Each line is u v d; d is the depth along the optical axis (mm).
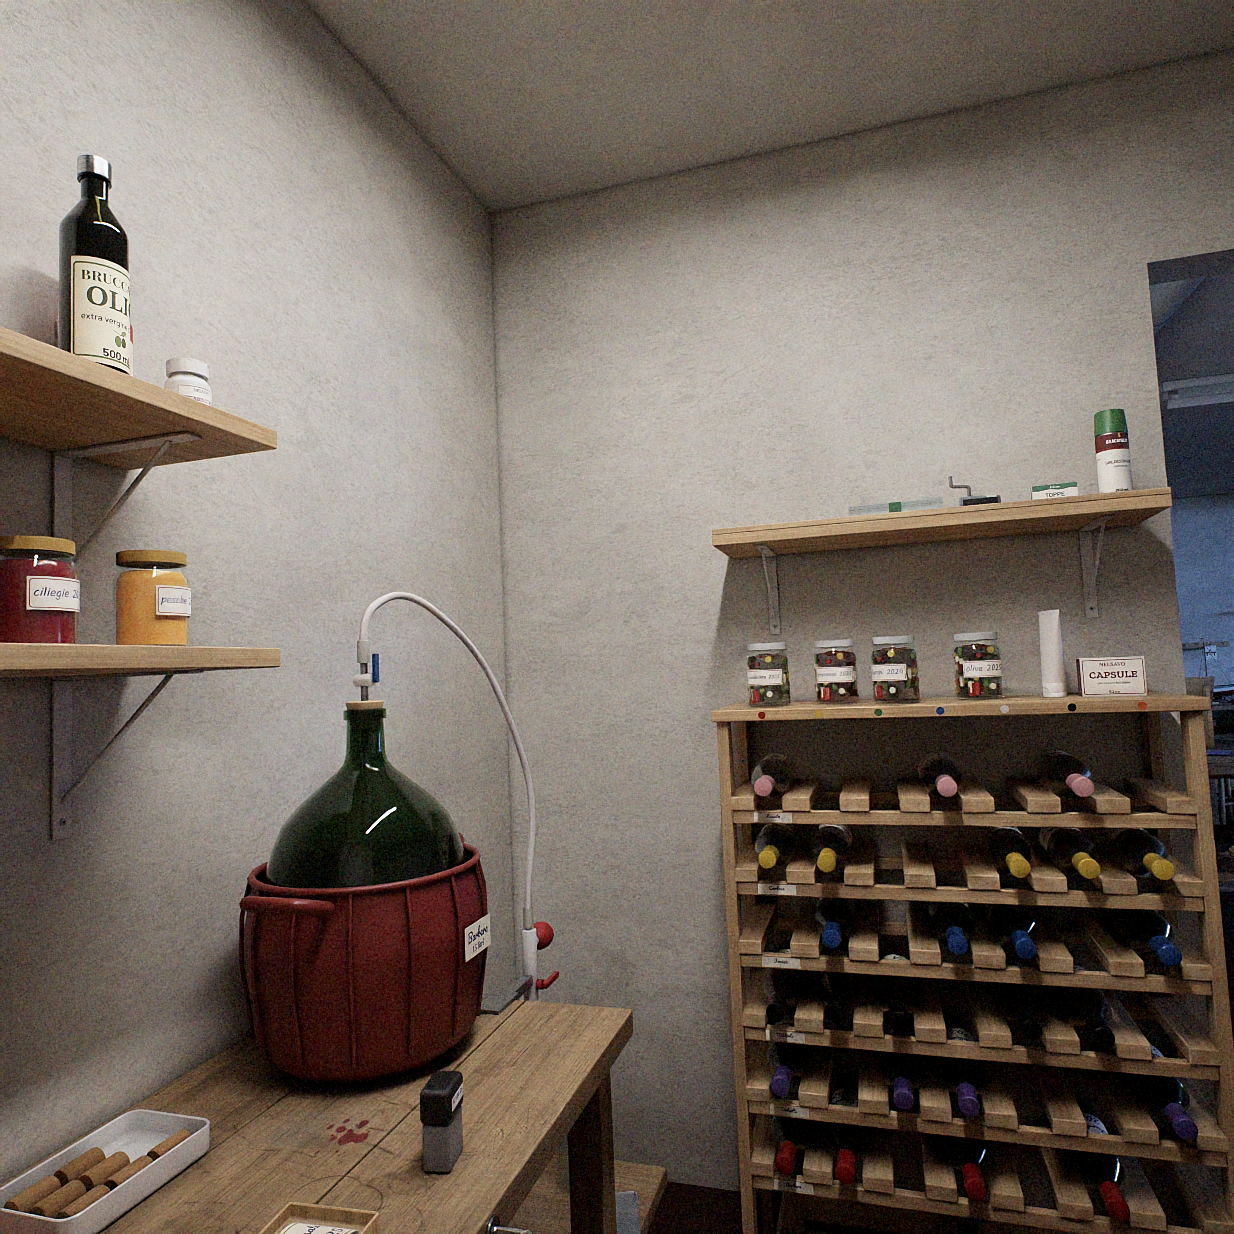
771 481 1875
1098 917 1616
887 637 1568
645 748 1928
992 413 1745
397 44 1545
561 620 2007
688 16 1509
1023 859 1392
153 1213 773
